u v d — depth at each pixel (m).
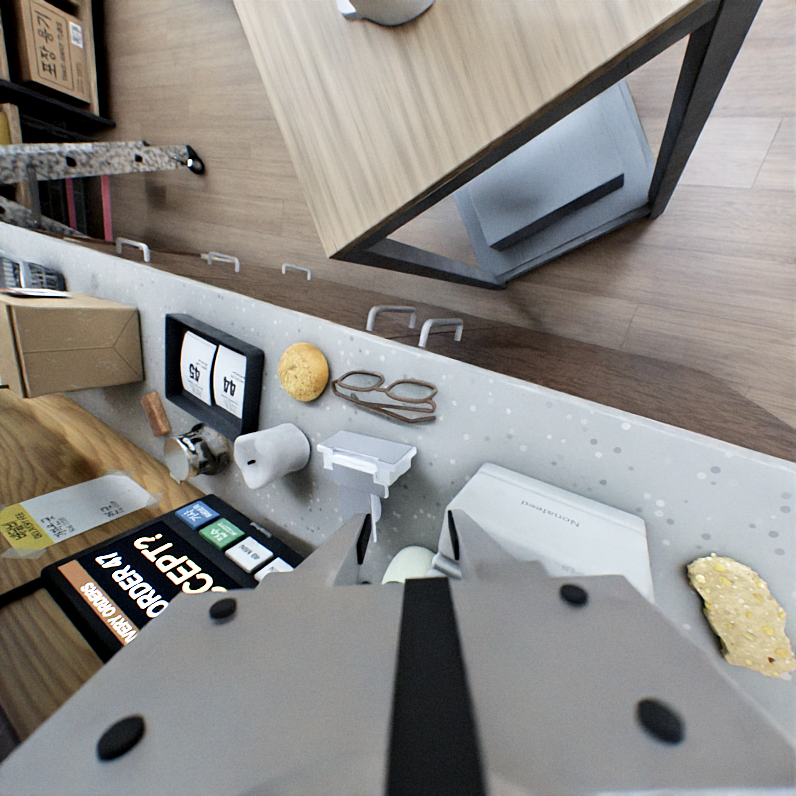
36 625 0.409
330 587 0.094
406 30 0.382
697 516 0.293
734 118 0.862
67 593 0.351
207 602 0.091
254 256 1.747
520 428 0.351
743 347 0.934
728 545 0.287
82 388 0.614
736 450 0.281
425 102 0.387
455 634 0.067
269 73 0.478
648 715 0.054
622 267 1.029
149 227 2.129
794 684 0.283
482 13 0.344
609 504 0.325
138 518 0.583
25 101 2.015
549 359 0.599
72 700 0.065
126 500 0.613
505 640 0.073
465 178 0.417
